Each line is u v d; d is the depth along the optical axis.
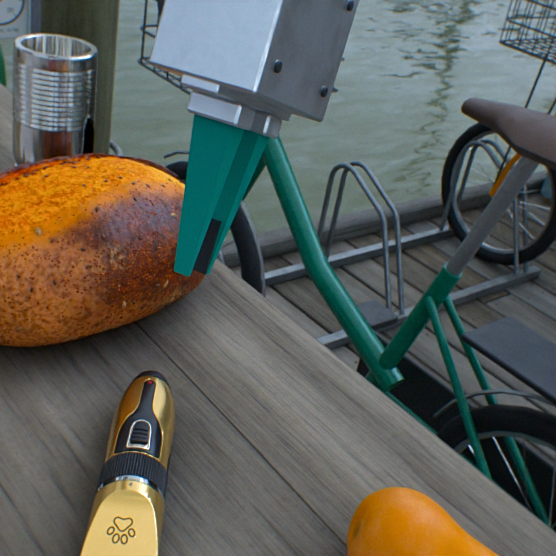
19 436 0.538
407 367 1.606
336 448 0.578
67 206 0.595
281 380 0.636
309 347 0.681
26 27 2.174
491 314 2.546
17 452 0.525
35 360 0.608
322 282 1.618
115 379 0.604
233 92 0.415
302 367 0.655
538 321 2.556
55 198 0.599
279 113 0.476
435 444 0.600
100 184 0.622
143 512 0.452
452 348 2.340
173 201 0.650
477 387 2.193
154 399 0.533
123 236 0.602
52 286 0.568
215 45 0.397
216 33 0.396
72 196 0.603
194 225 0.445
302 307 2.399
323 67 0.459
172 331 0.669
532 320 2.556
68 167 0.640
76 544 0.470
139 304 0.623
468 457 1.531
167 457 0.500
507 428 1.340
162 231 0.625
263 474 0.544
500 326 1.351
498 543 0.525
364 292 2.535
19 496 0.494
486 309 2.568
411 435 0.604
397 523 0.436
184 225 0.447
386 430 0.604
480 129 2.745
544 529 0.542
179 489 0.520
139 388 0.544
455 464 0.584
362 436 0.594
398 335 1.490
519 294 2.689
